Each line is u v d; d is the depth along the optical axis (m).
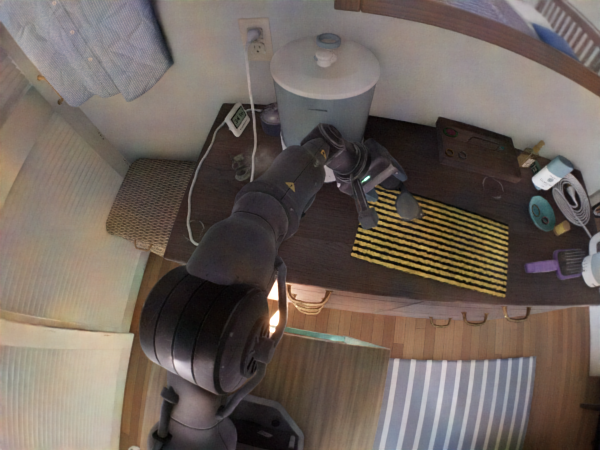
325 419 0.460
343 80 0.338
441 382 1.071
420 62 0.482
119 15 0.343
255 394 0.484
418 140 0.609
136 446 0.936
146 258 1.346
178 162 0.919
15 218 0.540
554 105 0.445
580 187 0.546
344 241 0.513
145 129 0.854
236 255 0.152
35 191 0.613
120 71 0.458
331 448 0.432
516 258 0.482
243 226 0.167
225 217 0.540
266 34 0.480
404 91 0.568
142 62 0.468
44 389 0.569
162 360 0.123
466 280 0.467
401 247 0.500
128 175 0.907
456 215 0.523
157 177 0.894
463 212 0.525
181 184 0.877
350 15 0.418
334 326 1.220
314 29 0.461
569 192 0.536
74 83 0.507
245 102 0.692
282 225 0.196
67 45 0.388
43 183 0.647
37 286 0.637
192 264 0.149
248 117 0.629
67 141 0.721
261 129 0.632
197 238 0.523
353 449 0.428
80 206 0.844
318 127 0.351
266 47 0.512
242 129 0.620
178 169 0.903
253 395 0.483
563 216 0.517
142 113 0.769
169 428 0.129
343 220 0.530
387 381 1.096
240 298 0.135
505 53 0.389
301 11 0.425
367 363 0.505
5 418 0.343
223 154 0.605
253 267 0.155
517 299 0.446
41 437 0.466
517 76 0.425
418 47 0.450
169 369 0.127
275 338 0.146
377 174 0.419
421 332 1.186
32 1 0.248
